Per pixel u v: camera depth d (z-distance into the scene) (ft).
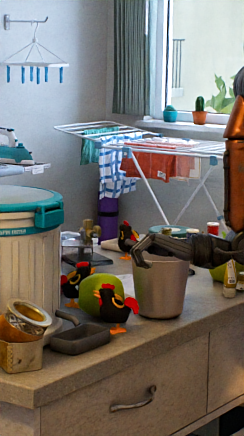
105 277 7.058
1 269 6.189
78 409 6.198
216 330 7.477
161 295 7.044
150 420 6.881
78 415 6.205
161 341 6.770
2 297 6.220
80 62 18.182
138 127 18.595
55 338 6.351
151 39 17.914
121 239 8.918
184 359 7.152
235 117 6.321
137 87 18.220
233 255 6.365
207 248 6.362
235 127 6.307
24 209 6.162
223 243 6.366
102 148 16.648
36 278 6.311
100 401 6.377
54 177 17.965
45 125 17.601
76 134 16.981
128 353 6.466
